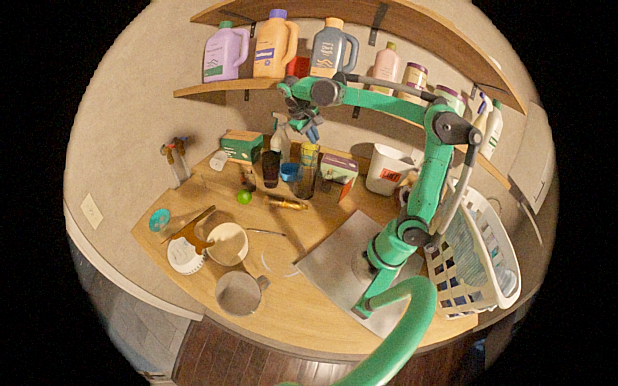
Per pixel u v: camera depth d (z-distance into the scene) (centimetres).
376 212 59.7
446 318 23.6
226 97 69.8
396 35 34.3
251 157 68.5
